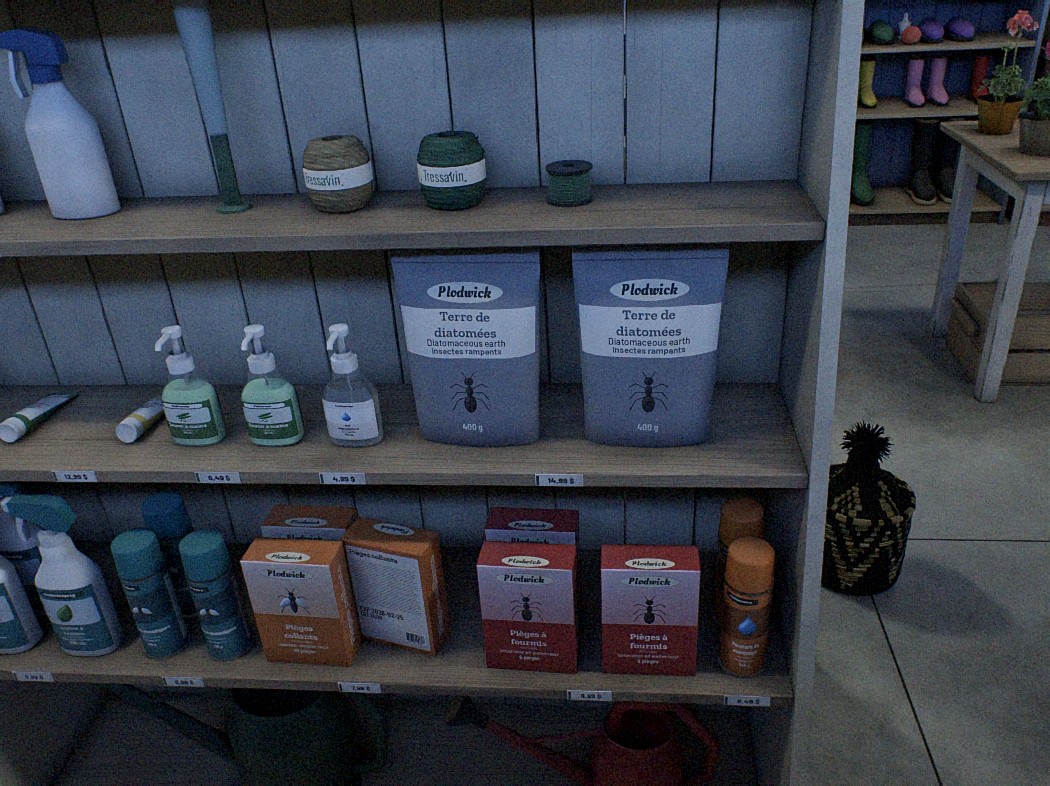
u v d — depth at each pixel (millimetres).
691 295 1073
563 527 1232
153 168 1231
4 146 1235
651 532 1457
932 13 4216
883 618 1992
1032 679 1816
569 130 1153
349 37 1122
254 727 1407
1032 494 2367
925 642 1921
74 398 1377
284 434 1203
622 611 1181
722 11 1068
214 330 1348
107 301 1340
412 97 1151
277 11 1115
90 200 1155
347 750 1483
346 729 1475
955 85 4361
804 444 1119
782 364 1270
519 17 1092
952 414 2750
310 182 1108
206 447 1224
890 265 3878
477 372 1129
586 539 1477
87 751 1636
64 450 1237
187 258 1293
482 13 1094
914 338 3232
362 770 1504
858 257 3984
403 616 1267
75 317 1359
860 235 4240
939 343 3185
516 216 1077
